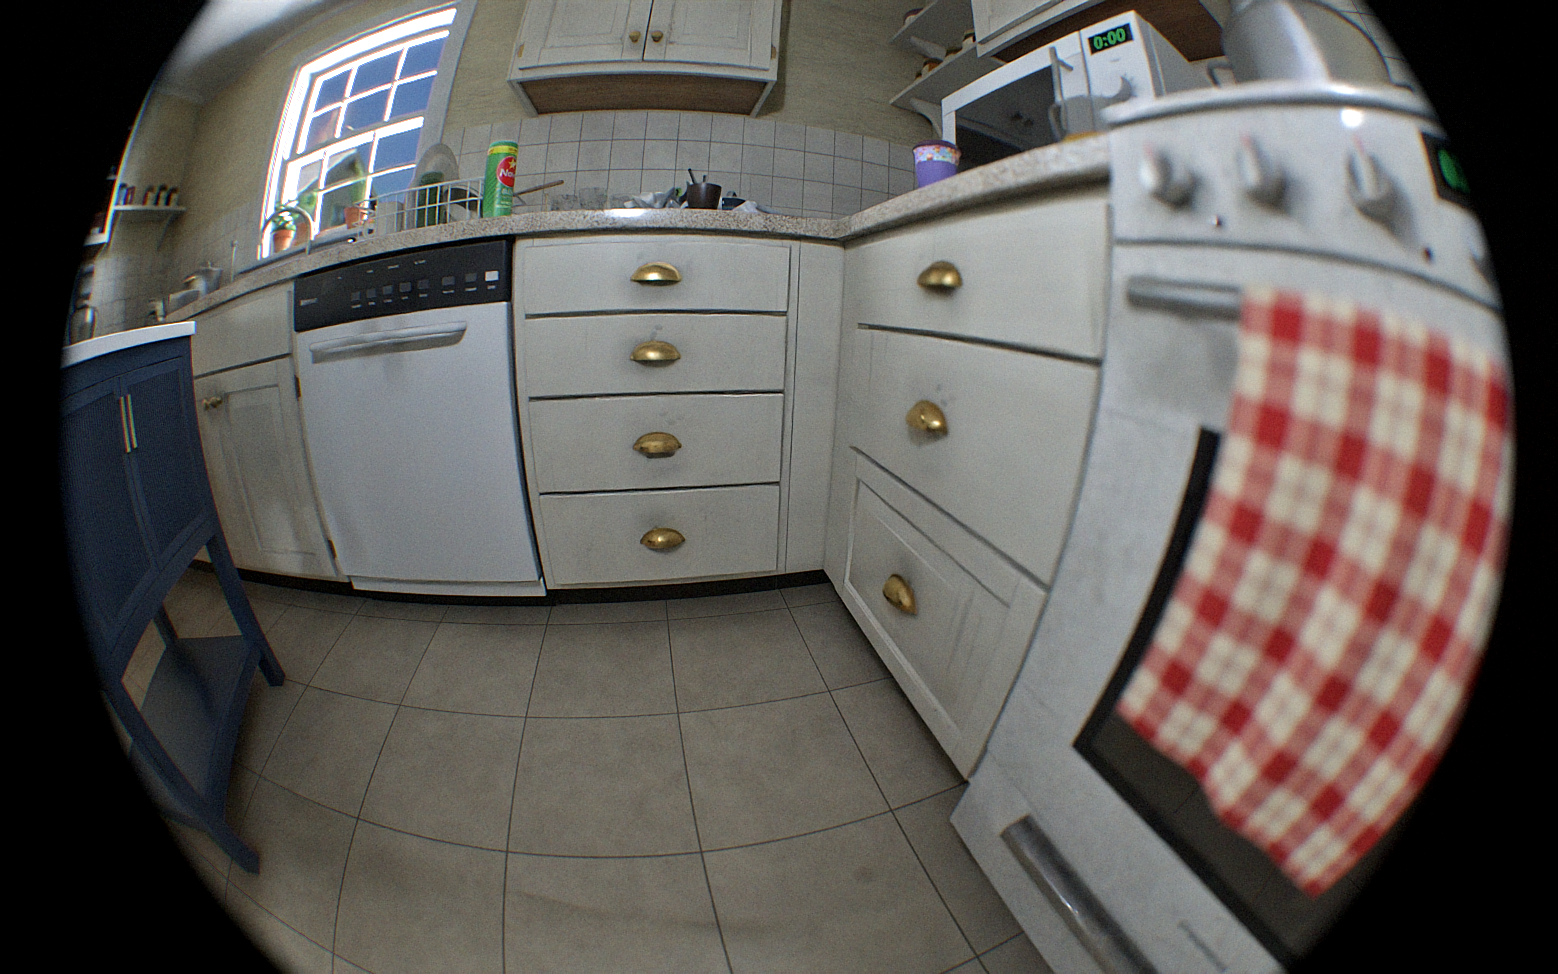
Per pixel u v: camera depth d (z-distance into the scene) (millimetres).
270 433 612
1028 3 531
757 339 909
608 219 751
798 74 1275
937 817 547
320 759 382
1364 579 71
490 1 848
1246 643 136
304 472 671
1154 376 256
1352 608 74
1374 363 70
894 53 1319
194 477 312
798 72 1272
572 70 853
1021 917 289
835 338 975
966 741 516
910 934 347
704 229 820
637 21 833
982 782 427
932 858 472
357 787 380
